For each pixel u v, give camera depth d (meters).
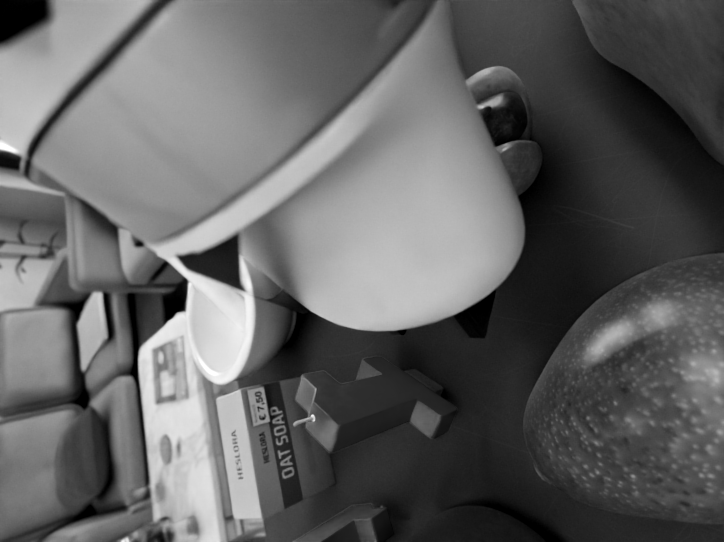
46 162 0.054
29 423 1.905
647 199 0.152
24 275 2.375
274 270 0.088
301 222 0.068
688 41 0.088
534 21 0.184
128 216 0.059
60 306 2.211
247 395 0.240
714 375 0.086
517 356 0.183
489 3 0.200
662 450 0.093
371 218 0.067
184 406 1.271
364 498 0.243
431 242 0.072
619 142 0.159
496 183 0.074
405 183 0.064
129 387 1.804
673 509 0.099
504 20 0.195
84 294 2.224
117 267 1.809
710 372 0.087
